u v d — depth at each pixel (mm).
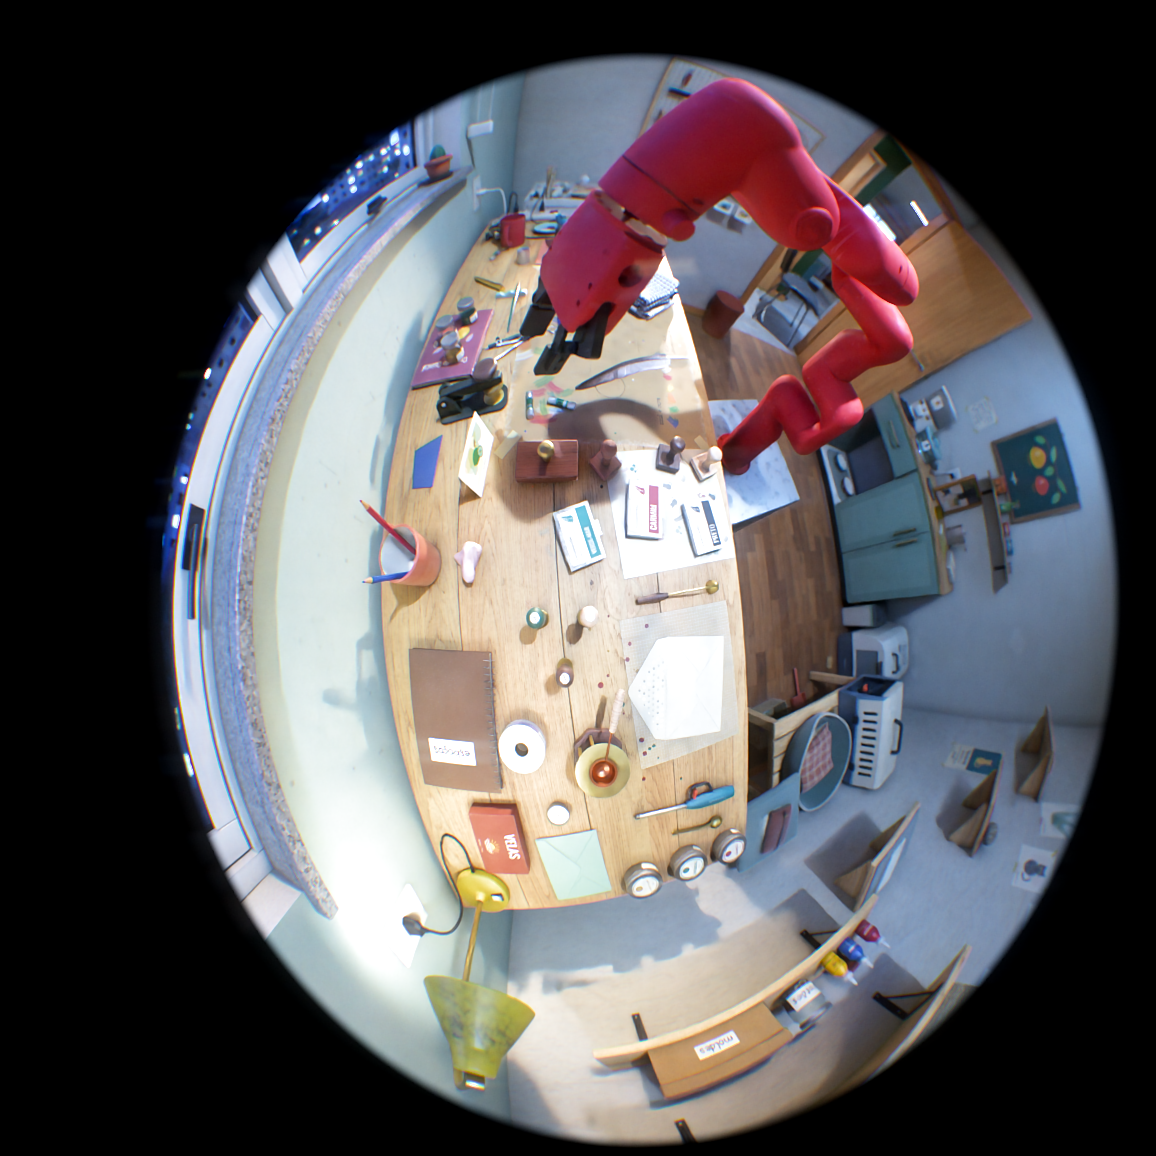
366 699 271
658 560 467
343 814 148
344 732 203
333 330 101
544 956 402
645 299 442
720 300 1208
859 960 162
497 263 401
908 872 346
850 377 341
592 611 342
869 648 1321
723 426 757
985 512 675
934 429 844
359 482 265
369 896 118
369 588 311
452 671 351
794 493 821
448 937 219
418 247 174
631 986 328
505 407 408
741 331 1606
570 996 284
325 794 130
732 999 247
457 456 382
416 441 357
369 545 310
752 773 1289
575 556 416
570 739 409
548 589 416
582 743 402
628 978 354
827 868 562
